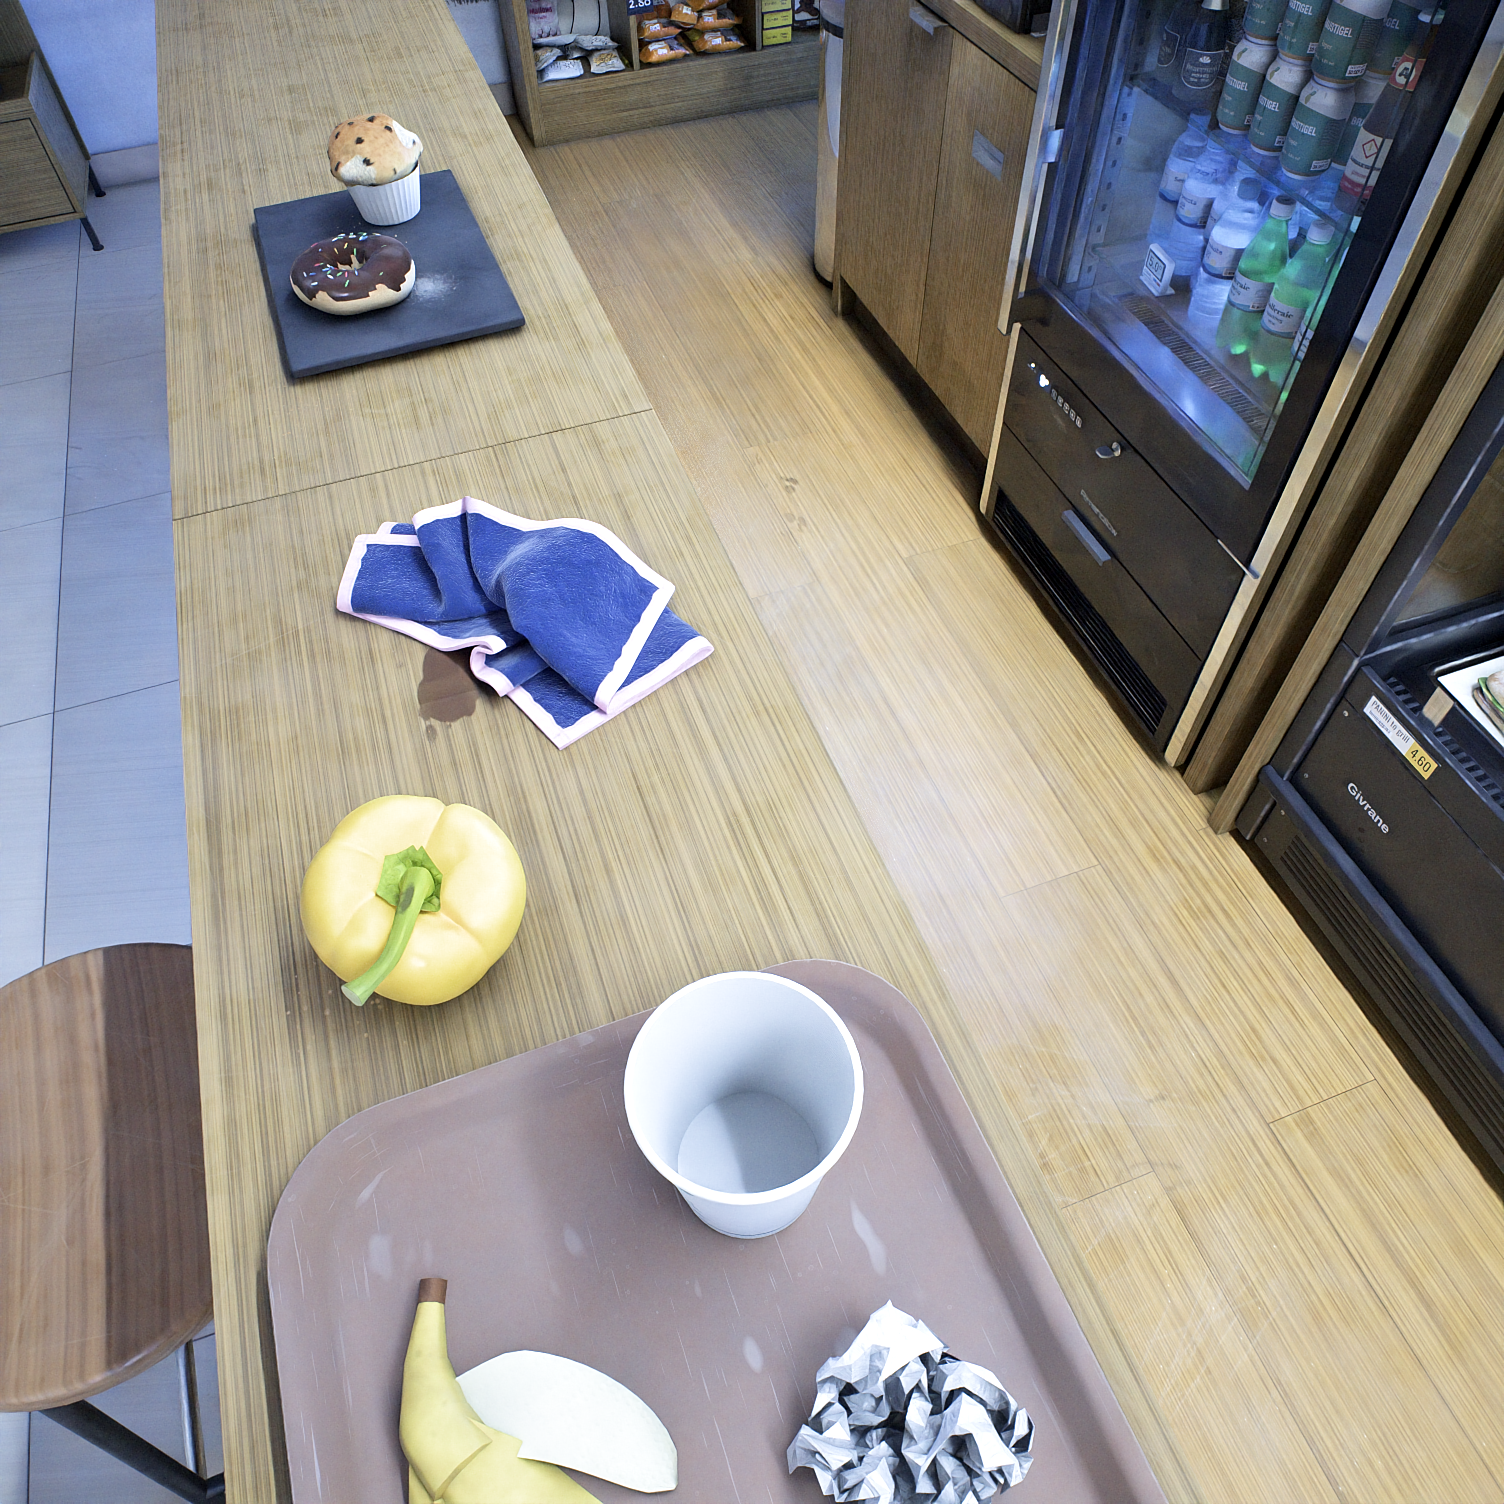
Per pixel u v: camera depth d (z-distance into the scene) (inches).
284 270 33.62
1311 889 68.79
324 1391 15.15
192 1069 31.88
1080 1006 67.60
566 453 28.65
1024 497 85.23
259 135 40.84
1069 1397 14.95
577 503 27.41
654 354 111.44
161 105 42.80
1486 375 46.83
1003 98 75.07
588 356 31.35
